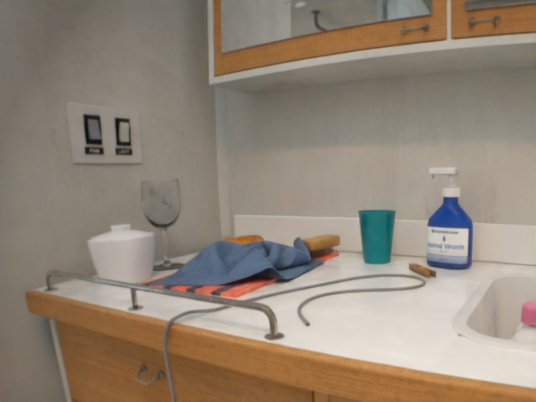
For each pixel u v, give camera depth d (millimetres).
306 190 889
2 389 567
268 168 917
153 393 506
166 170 821
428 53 610
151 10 734
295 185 897
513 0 533
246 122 917
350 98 806
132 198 754
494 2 544
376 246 728
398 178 802
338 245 822
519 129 694
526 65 653
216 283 581
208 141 918
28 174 578
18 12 547
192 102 860
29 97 568
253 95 895
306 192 890
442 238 689
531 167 700
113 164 708
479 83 704
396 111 775
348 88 803
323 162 859
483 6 551
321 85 825
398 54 619
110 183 707
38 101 579
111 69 679
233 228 992
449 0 572
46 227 610
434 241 699
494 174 728
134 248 587
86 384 579
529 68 665
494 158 722
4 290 561
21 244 578
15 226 568
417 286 574
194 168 890
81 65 631
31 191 584
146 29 730
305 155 873
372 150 811
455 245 681
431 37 593
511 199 725
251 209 959
